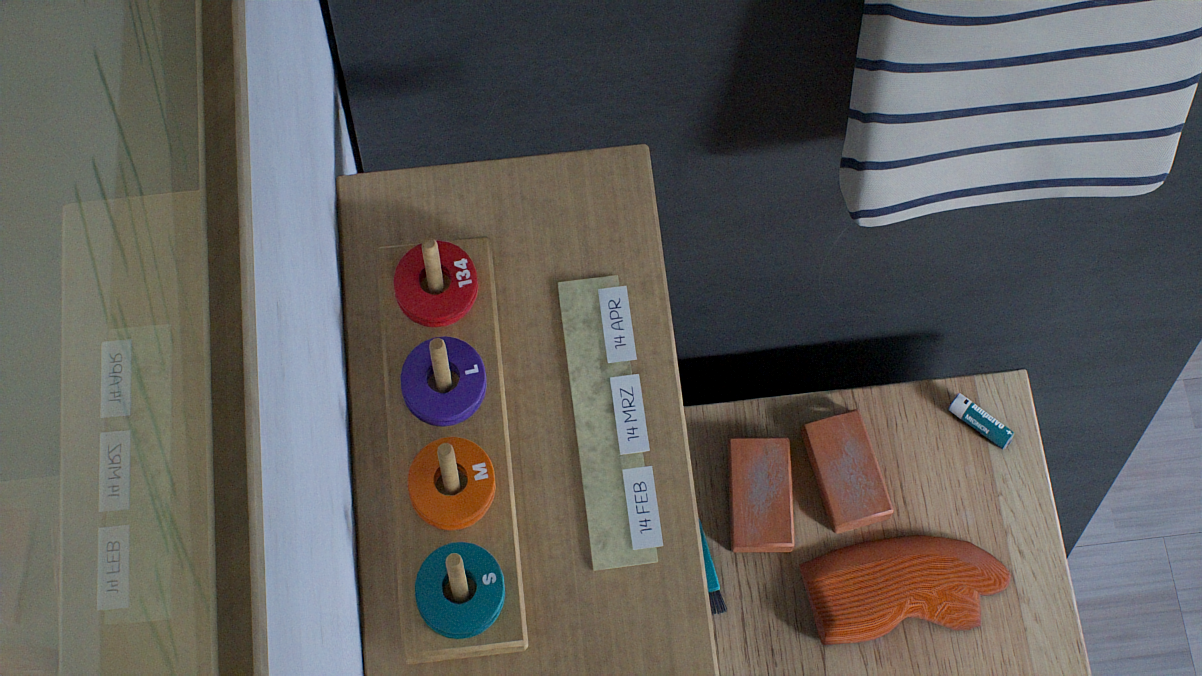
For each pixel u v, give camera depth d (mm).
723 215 1282
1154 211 1349
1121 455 1760
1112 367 1581
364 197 1020
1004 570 1361
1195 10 1017
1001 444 1396
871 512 1371
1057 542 1377
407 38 1065
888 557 1362
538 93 1128
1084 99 1066
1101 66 1042
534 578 935
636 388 973
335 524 857
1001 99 1057
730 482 1382
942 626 1352
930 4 984
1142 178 1140
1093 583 2331
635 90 1138
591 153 1031
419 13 1047
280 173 773
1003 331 1494
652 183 1025
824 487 1379
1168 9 1009
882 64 1029
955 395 1423
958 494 1392
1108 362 1571
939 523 1383
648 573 936
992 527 1382
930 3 984
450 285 977
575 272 1002
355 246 1008
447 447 900
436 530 932
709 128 1184
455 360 960
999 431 1396
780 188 1259
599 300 993
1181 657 2294
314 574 757
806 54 1125
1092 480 1809
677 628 925
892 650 1345
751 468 1385
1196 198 1339
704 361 1479
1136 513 2367
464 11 1050
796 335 1457
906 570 1357
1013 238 1360
